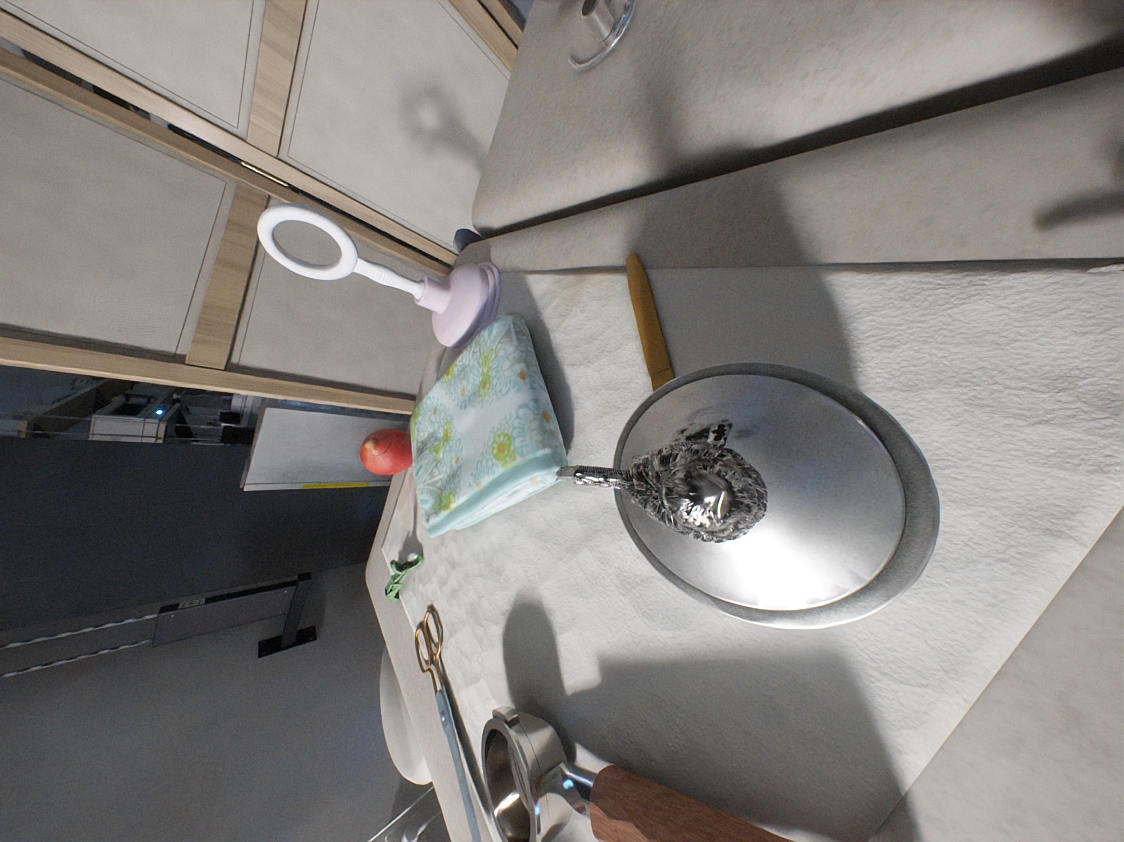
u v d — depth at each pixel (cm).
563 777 18.8
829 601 7.9
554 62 36.0
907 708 11.3
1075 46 12.1
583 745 19.9
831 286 14.8
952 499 11.3
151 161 46.5
